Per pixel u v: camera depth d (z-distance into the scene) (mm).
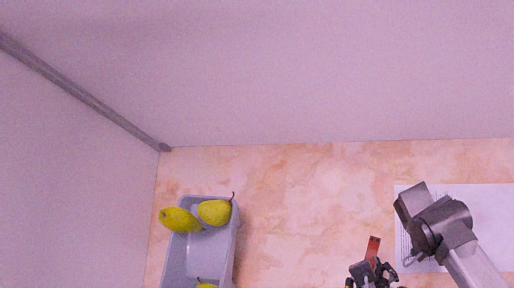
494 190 590
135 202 544
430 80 451
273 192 589
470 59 415
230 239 506
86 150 459
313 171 598
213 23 351
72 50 381
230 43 378
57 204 417
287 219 579
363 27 362
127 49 382
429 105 507
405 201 288
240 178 595
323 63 413
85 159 457
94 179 470
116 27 352
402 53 401
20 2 321
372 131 576
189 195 517
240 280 557
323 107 503
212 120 528
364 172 597
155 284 556
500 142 609
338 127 560
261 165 600
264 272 560
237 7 334
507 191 589
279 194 589
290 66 417
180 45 379
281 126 551
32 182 388
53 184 413
